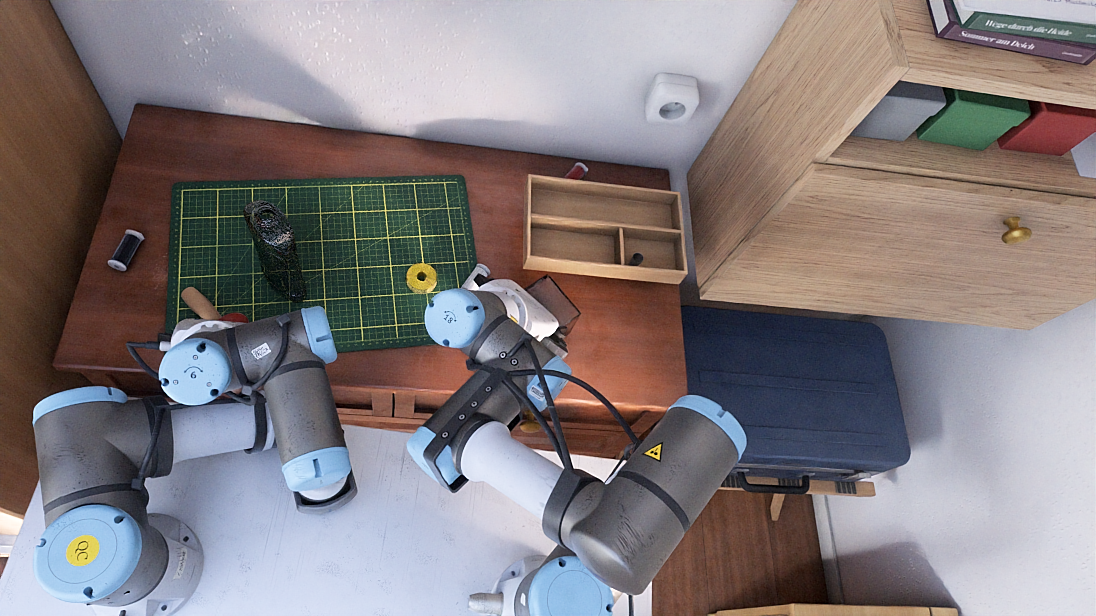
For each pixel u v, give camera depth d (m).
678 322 1.153
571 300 1.134
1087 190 0.932
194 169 1.110
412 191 1.162
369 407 1.157
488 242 1.151
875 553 1.715
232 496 0.922
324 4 0.965
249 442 0.861
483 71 1.074
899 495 1.650
